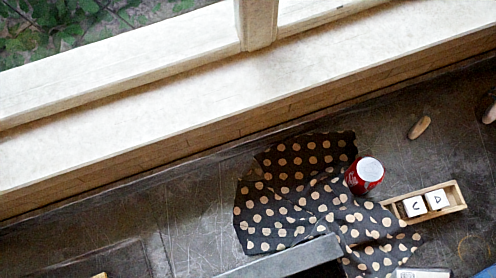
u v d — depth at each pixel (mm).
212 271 981
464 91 1072
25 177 743
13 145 756
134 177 944
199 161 966
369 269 966
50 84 739
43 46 1831
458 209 971
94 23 1861
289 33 786
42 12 1745
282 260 853
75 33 1949
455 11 802
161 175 966
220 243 995
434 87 1069
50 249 1000
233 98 770
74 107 771
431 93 1073
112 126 762
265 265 851
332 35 796
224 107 766
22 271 989
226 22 806
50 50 1903
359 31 797
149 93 775
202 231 1003
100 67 747
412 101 1069
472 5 805
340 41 793
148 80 768
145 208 1018
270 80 777
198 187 1027
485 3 805
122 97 774
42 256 996
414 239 977
